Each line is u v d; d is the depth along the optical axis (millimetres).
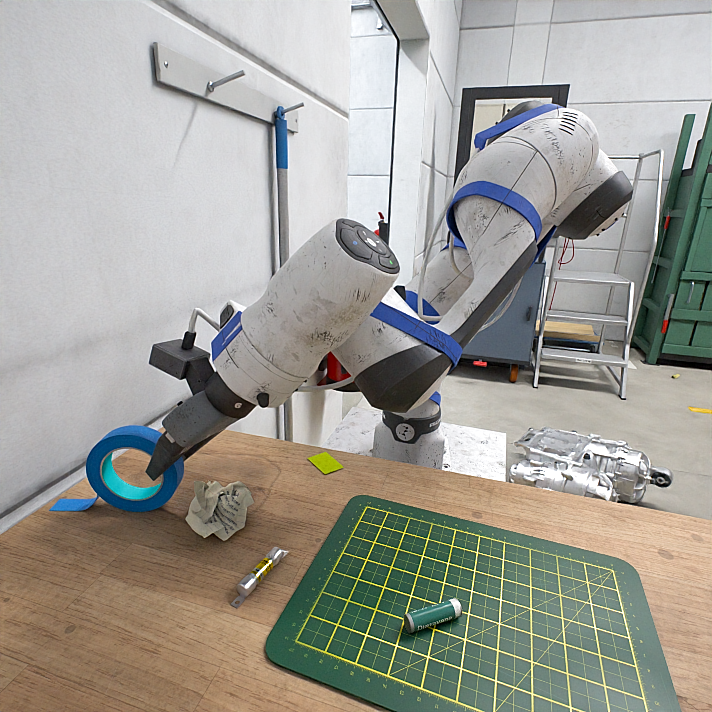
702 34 3588
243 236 937
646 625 378
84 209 566
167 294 733
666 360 3909
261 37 912
